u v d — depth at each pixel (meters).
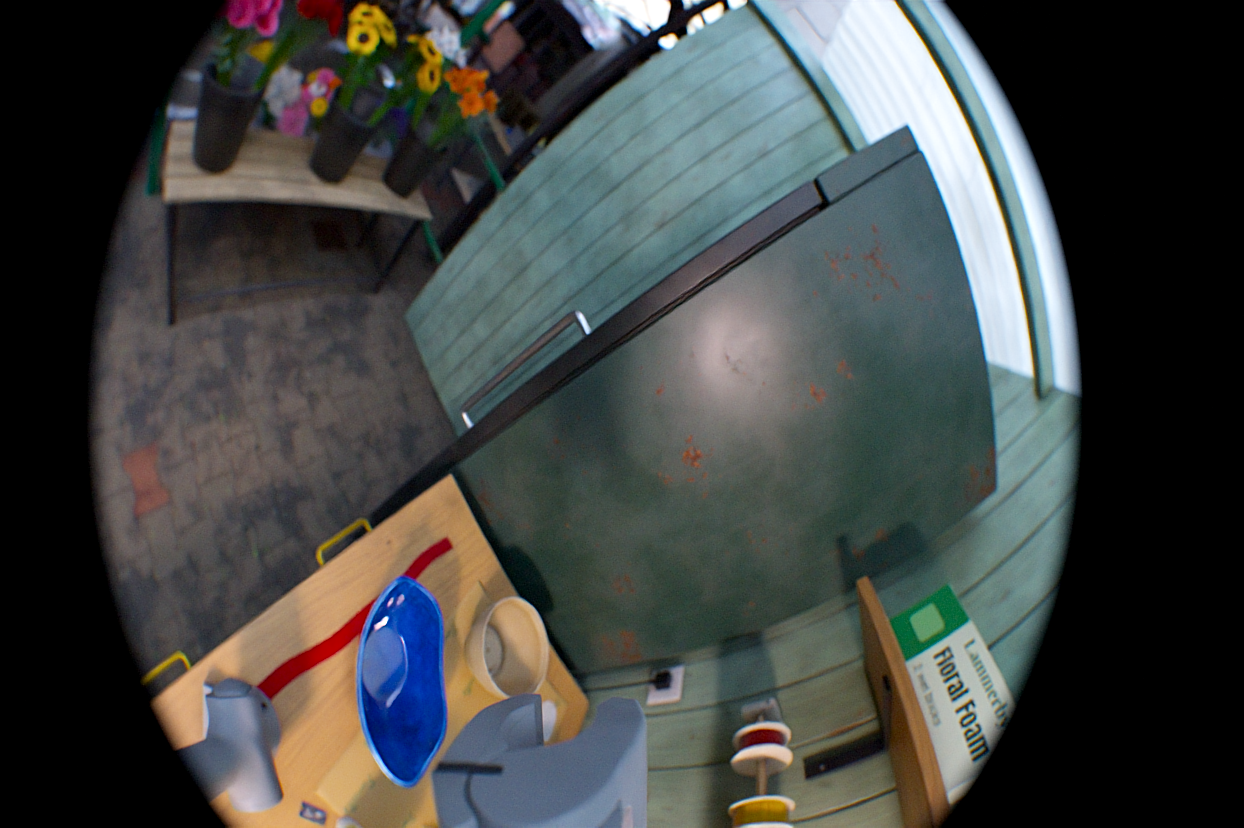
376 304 1.652
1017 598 0.186
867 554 0.459
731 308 0.469
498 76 6.430
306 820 0.174
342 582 0.394
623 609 0.679
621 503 0.617
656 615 0.653
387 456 1.418
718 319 0.480
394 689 0.380
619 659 0.725
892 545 0.436
